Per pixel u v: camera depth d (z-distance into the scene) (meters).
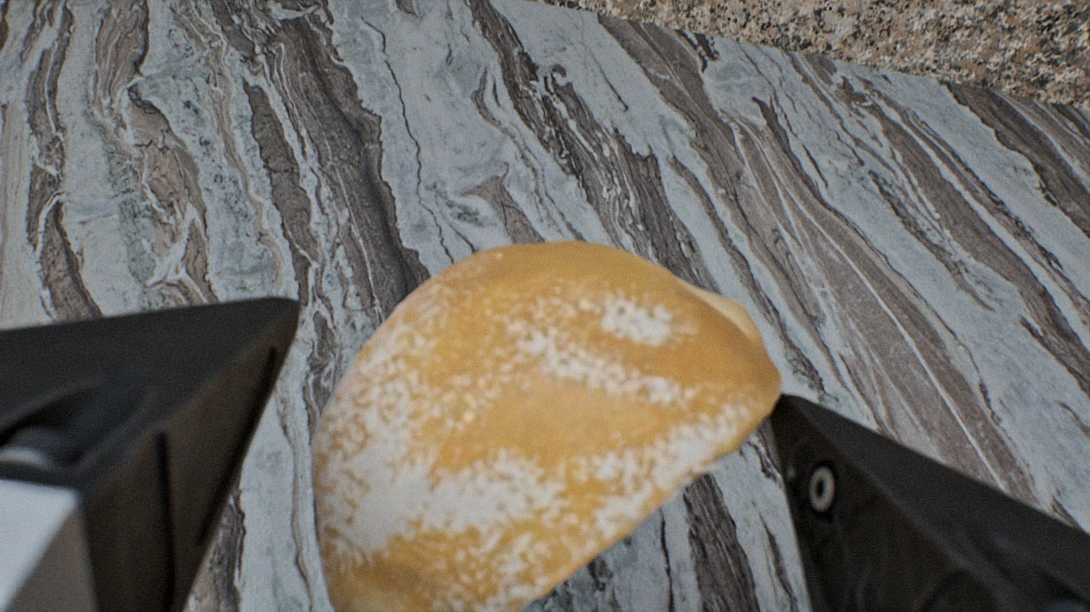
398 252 0.463
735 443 0.101
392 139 0.528
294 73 0.575
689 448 0.098
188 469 0.077
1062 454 0.381
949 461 0.378
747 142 0.527
